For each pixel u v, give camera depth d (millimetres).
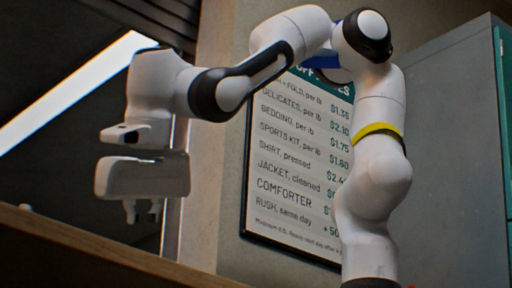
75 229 1530
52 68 3945
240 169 2278
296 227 2338
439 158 2469
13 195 5081
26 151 4618
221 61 2402
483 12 3405
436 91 2561
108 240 1574
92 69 3828
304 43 1939
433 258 2368
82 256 1551
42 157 4678
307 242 2350
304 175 2420
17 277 1649
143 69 1704
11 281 1669
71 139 4512
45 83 4051
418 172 2506
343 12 2782
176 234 2357
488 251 2254
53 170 4809
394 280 1804
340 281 2411
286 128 2425
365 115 1950
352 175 1871
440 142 2486
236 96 1737
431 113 2546
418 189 2485
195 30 2593
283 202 2333
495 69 2443
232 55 2380
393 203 1840
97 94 4144
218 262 2134
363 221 1896
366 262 1796
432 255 2373
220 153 2264
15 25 3654
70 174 4851
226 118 1742
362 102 1973
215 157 2273
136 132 1692
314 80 2567
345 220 1894
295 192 2375
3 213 1436
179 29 2549
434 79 2582
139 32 2468
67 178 4893
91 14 3609
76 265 1590
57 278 1650
